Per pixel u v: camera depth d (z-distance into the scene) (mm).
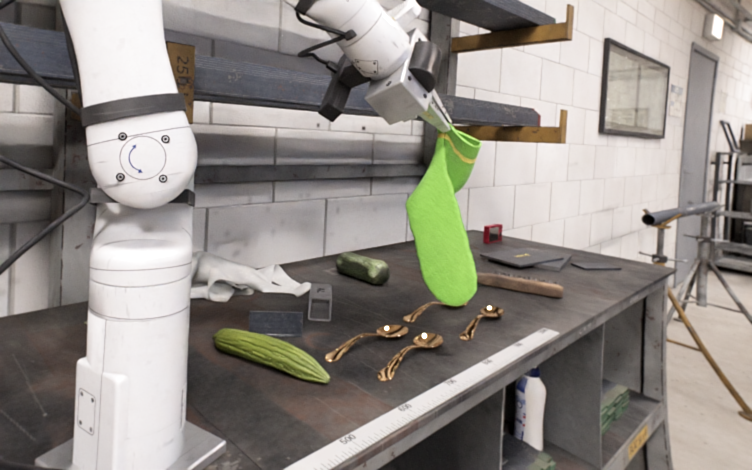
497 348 763
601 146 2953
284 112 1305
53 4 921
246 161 1231
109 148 398
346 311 892
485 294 1033
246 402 579
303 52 608
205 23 1134
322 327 813
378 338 780
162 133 407
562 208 2605
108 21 395
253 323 765
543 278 1178
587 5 2680
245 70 802
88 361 439
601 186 2993
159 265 426
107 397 419
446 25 1660
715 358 2945
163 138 406
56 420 530
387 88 593
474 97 1953
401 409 576
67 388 594
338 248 1475
